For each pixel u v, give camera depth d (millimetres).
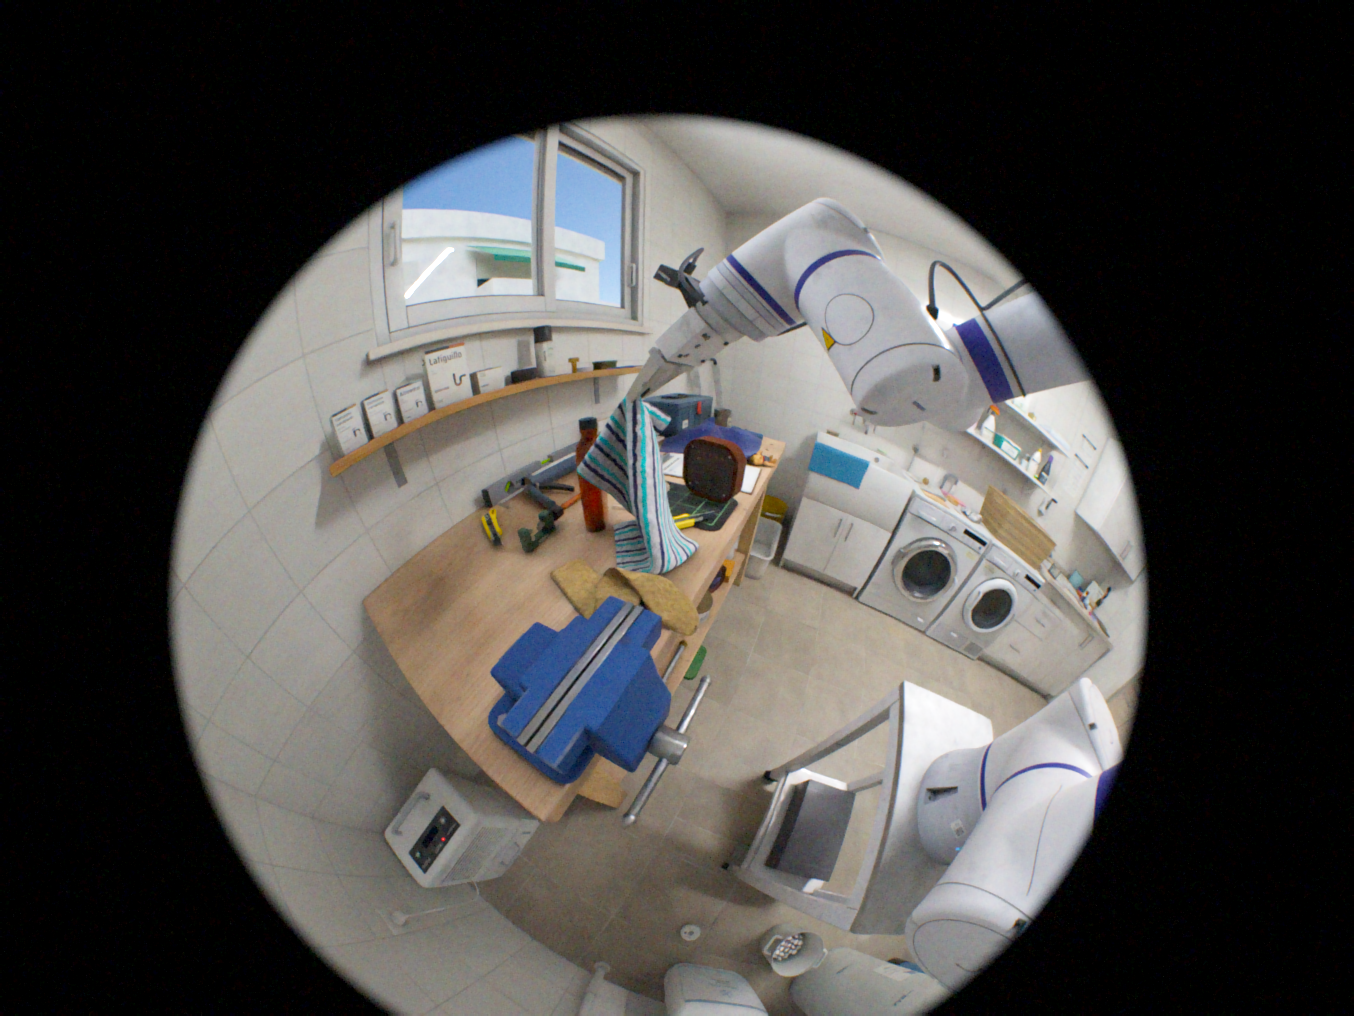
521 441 667
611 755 198
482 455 579
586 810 883
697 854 773
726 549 537
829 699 1195
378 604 401
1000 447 686
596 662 203
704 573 460
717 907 617
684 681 1285
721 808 896
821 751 618
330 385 168
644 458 372
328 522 287
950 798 188
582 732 170
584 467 404
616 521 565
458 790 525
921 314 62
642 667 205
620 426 377
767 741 1078
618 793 759
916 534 1148
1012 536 747
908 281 464
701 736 1106
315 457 212
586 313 606
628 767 210
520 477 675
